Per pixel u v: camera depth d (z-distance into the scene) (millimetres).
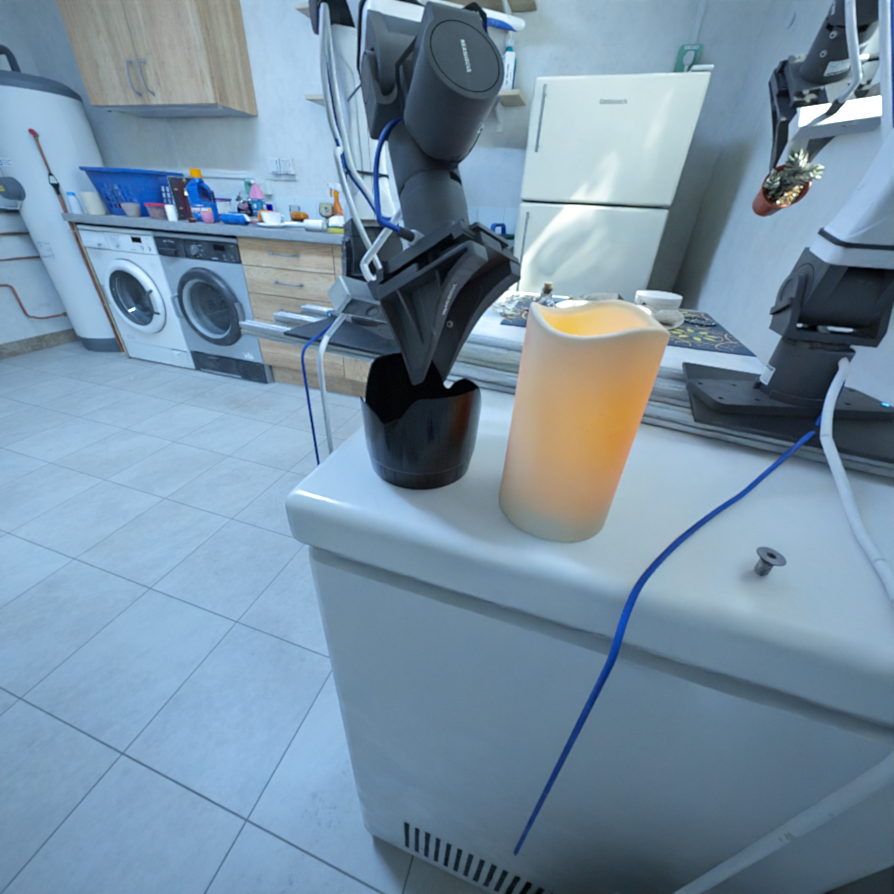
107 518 1426
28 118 2176
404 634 341
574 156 1391
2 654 999
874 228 334
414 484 310
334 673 435
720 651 236
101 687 943
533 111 1366
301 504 301
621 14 1619
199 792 786
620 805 370
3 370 2507
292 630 1090
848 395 438
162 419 2062
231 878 689
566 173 1422
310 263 1977
